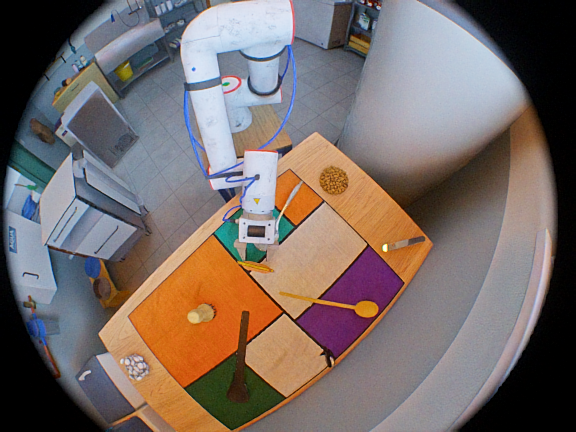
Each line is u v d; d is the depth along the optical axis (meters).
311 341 0.522
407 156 0.582
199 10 2.069
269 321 0.543
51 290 0.618
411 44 0.296
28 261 0.498
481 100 0.256
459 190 0.670
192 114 1.900
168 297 0.560
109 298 1.174
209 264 0.592
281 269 0.587
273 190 0.483
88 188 0.874
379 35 0.383
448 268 0.418
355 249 0.599
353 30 2.133
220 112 0.421
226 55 2.269
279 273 0.584
